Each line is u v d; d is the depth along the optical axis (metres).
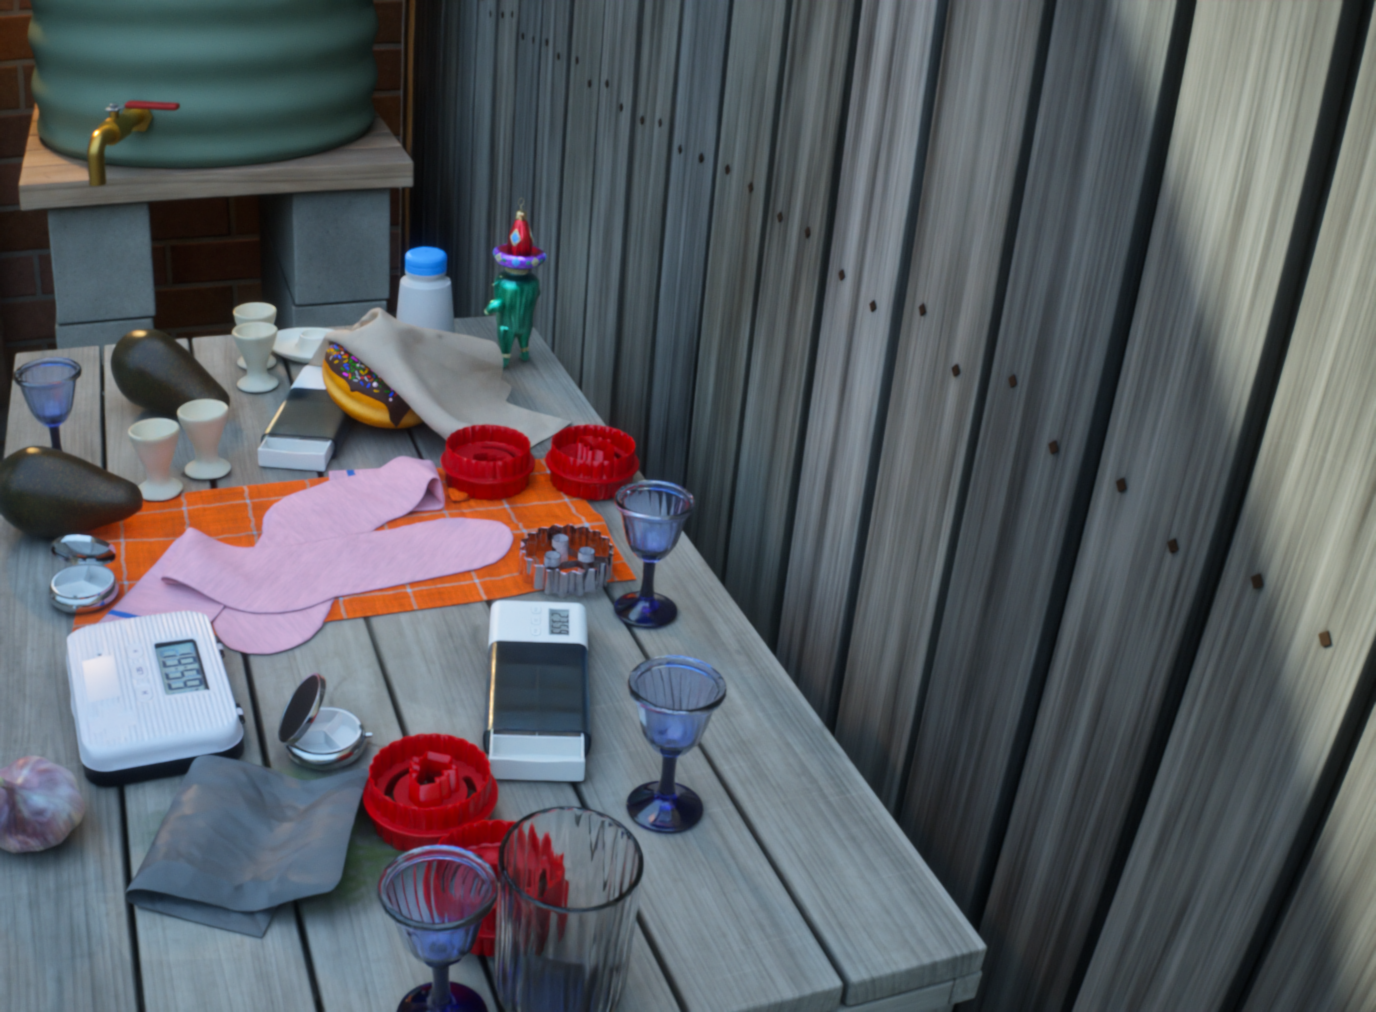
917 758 0.996
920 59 0.895
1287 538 0.641
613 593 1.021
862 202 0.989
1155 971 0.759
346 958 0.696
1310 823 0.650
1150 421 0.728
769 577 1.206
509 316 1.322
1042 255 0.798
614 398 1.566
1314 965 0.641
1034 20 0.777
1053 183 0.780
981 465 0.883
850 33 0.979
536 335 1.431
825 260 1.062
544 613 0.952
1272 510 0.649
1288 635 0.646
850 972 0.717
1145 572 0.744
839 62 0.997
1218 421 0.678
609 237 1.510
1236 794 0.688
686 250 1.310
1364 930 0.608
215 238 2.519
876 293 0.985
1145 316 0.722
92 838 0.750
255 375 1.263
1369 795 0.603
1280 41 0.604
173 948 0.688
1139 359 0.731
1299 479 0.630
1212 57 0.648
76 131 1.864
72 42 1.796
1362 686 0.609
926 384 0.937
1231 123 0.643
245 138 1.876
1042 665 0.858
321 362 1.269
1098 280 0.754
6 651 0.892
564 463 1.127
